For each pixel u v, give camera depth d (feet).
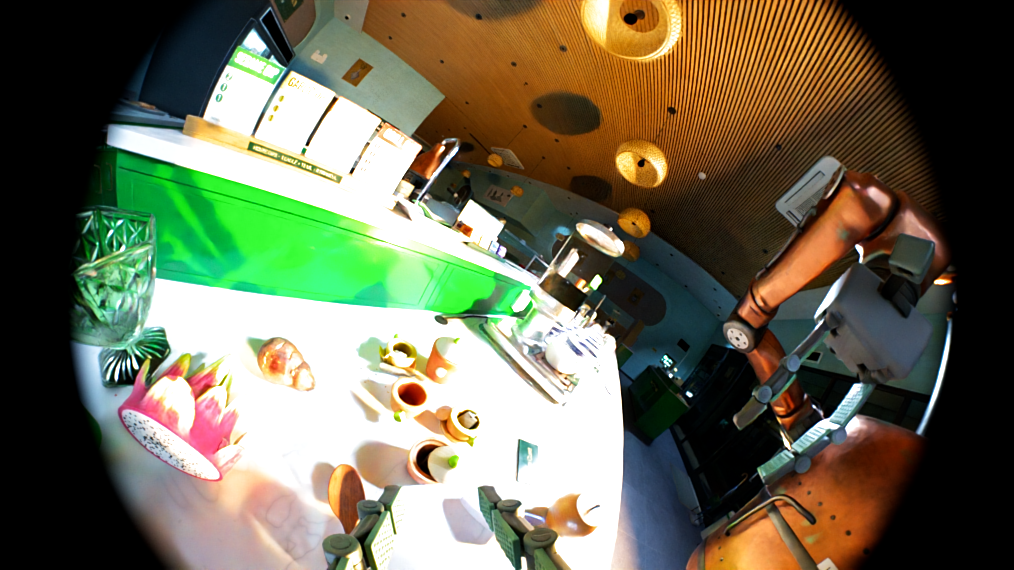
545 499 0.594
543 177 16.427
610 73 3.037
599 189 12.216
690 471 4.676
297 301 0.644
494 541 0.319
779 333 3.884
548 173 14.928
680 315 14.711
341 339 0.744
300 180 0.413
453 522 0.345
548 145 10.563
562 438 1.110
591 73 3.478
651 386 9.349
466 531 0.327
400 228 0.935
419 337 1.230
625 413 8.507
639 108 3.871
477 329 1.890
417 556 0.166
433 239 1.151
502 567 0.213
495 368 1.482
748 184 2.650
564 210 21.194
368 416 0.548
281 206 0.373
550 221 23.048
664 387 7.754
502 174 21.426
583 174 11.754
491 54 3.986
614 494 0.722
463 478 0.436
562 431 1.184
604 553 0.293
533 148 12.011
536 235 23.617
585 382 2.299
